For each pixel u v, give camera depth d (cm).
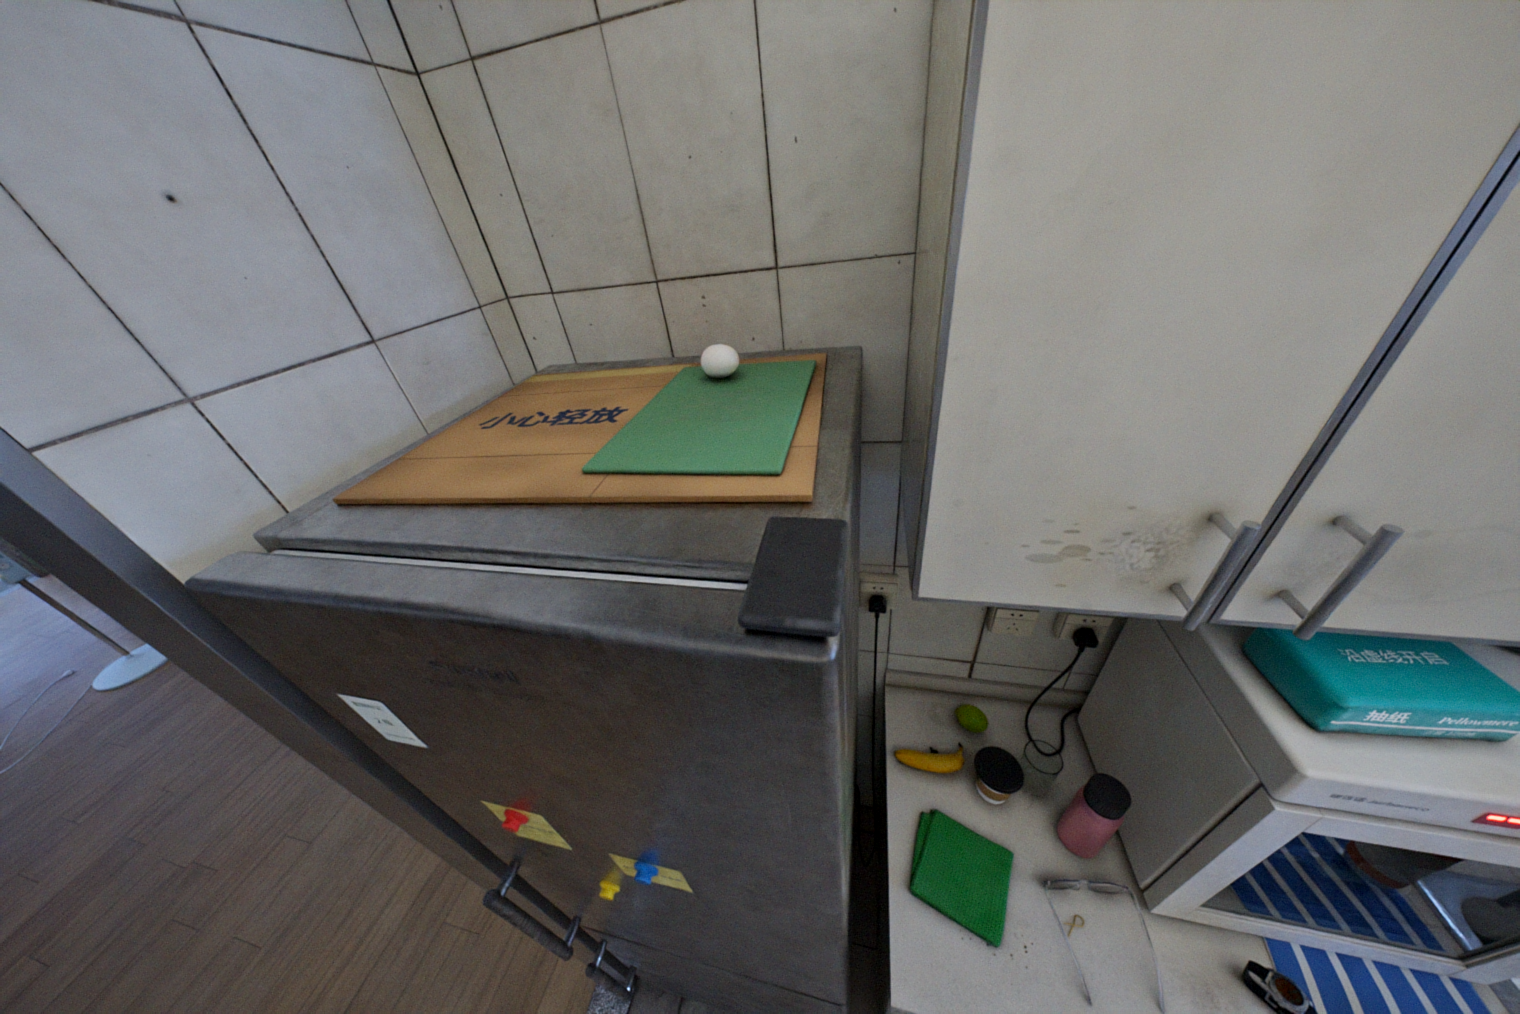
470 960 143.9
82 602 343.7
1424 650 53.1
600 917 85.1
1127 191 31.6
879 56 53.0
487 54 61.5
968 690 112.6
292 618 37.7
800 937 60.5
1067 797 92.9
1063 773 96.6
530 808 54.1
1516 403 33.5
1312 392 35.9
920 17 50.5
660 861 54.7
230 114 45.9
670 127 61.5
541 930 78.6
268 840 182.2
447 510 43.0
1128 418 40.0
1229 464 40.4
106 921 165.8
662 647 27.9
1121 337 36.6
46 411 36.0
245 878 171.8
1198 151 29.7
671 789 40.7
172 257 42.3
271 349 49.5
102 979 151.8
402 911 156.9
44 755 230.8
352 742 58.3
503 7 58.1
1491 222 28.6
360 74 57.3
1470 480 36.9
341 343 56.0
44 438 36.0
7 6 34.0
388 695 43.0
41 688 271.7
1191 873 67.0
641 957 102.4
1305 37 26.1
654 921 76.0
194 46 43.4
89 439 38.1
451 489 44.9
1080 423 41.2
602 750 39.1
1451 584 42.0
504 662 33.7
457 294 71.5
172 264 42.3
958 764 97.9
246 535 47.8
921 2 49.9
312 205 52.8
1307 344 34.2
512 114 64.7
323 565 38.6
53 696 264.8
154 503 41.6
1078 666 101.8
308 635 39.0
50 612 338.0
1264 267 32.3
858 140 57.8
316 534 42.4
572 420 56.6
